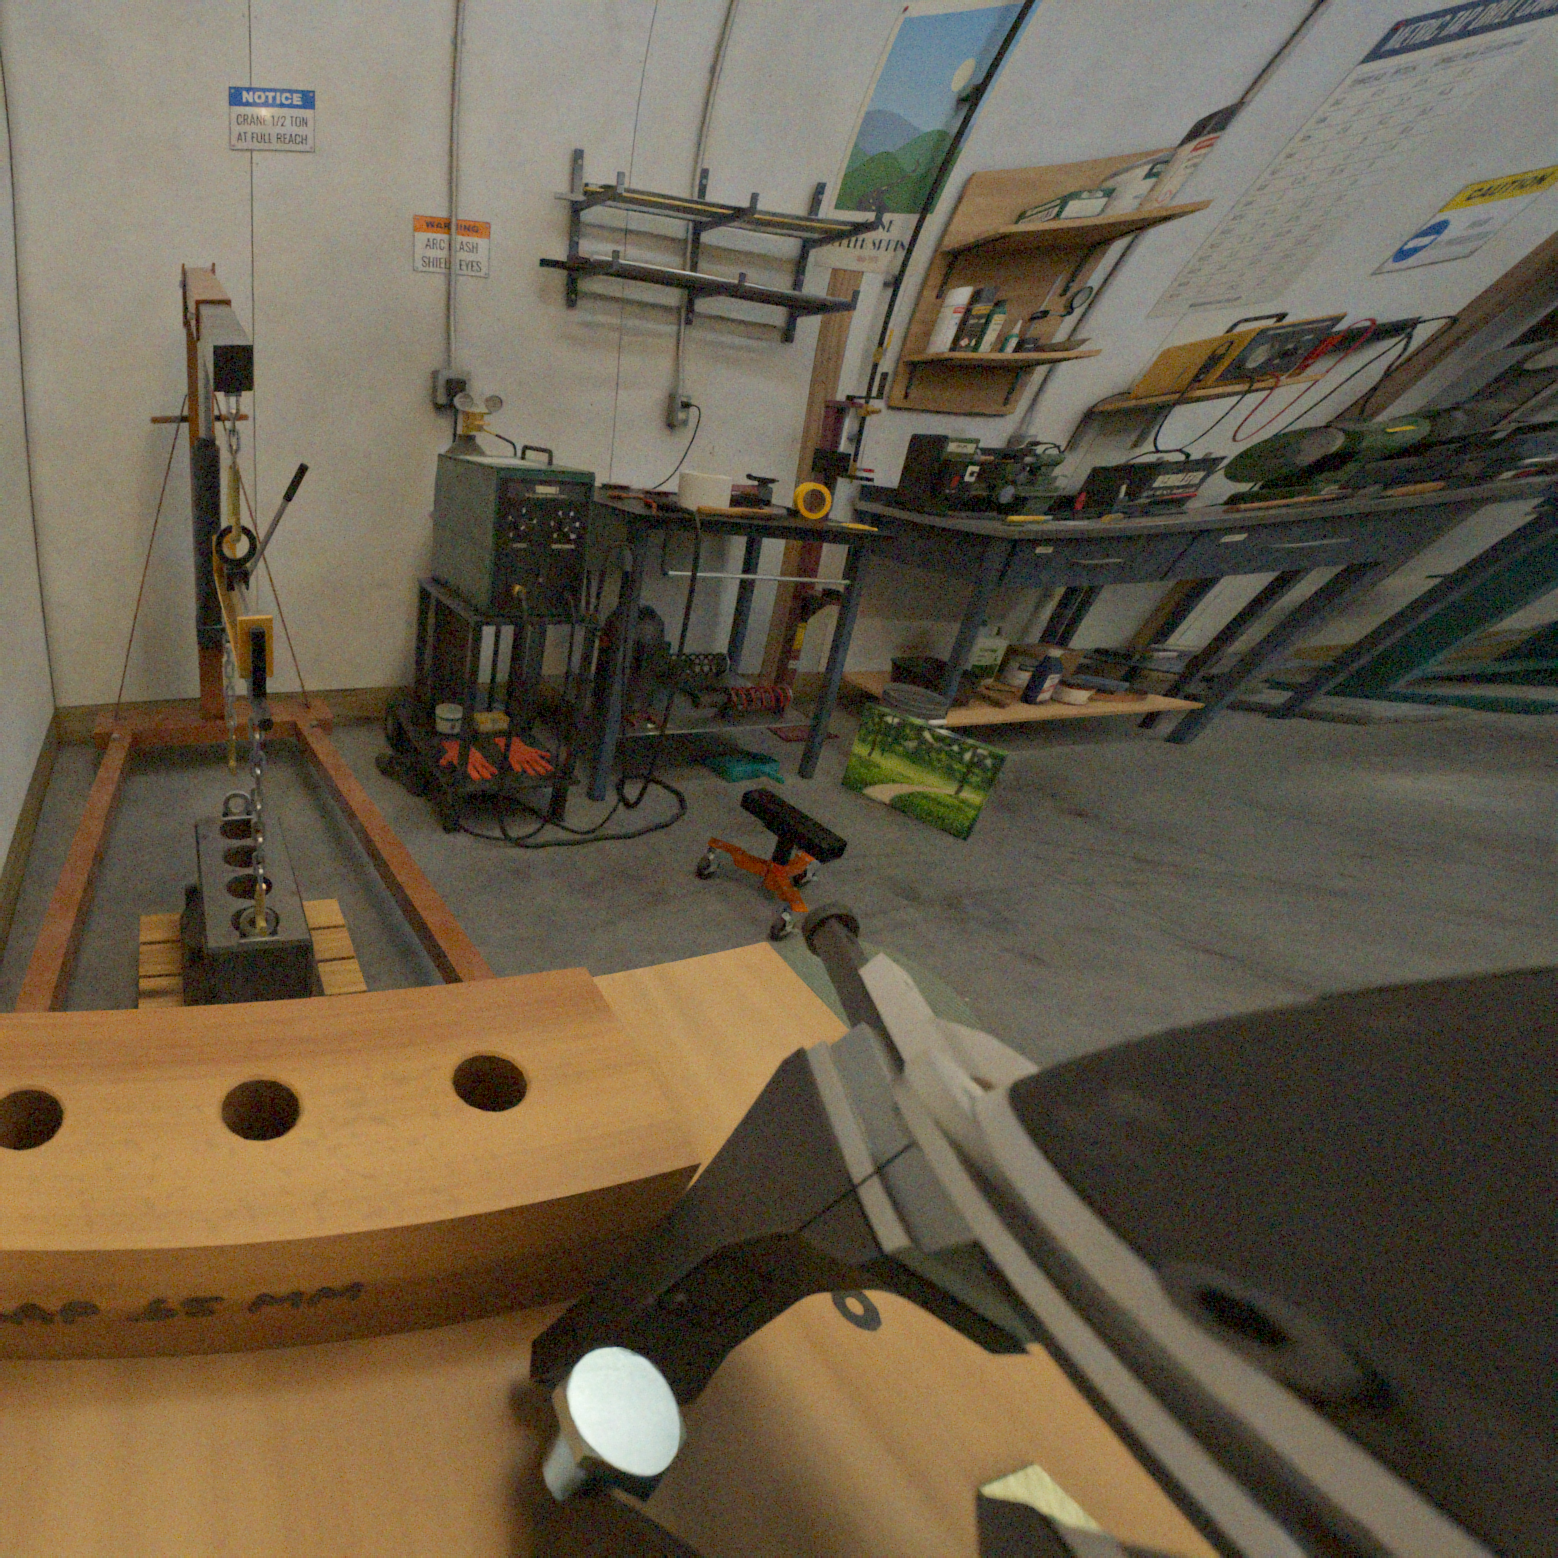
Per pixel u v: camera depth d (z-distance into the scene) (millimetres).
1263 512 2083
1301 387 2628
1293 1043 64
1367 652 2650
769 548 2610
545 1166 135
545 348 2190
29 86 1662
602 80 1826
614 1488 110
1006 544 1992
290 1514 118
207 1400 137
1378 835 1953
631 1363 110
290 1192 133
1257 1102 62
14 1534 115
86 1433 130
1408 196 2371
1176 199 2232
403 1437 129
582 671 1877
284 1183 135
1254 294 2424
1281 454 2464
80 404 2093
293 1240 124
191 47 1674
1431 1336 53
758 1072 214
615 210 2000
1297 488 2499
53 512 2225
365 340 2122
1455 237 2460
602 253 2061
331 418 2219
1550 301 2630
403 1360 145
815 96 1918
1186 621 3119
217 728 2292
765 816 1682
